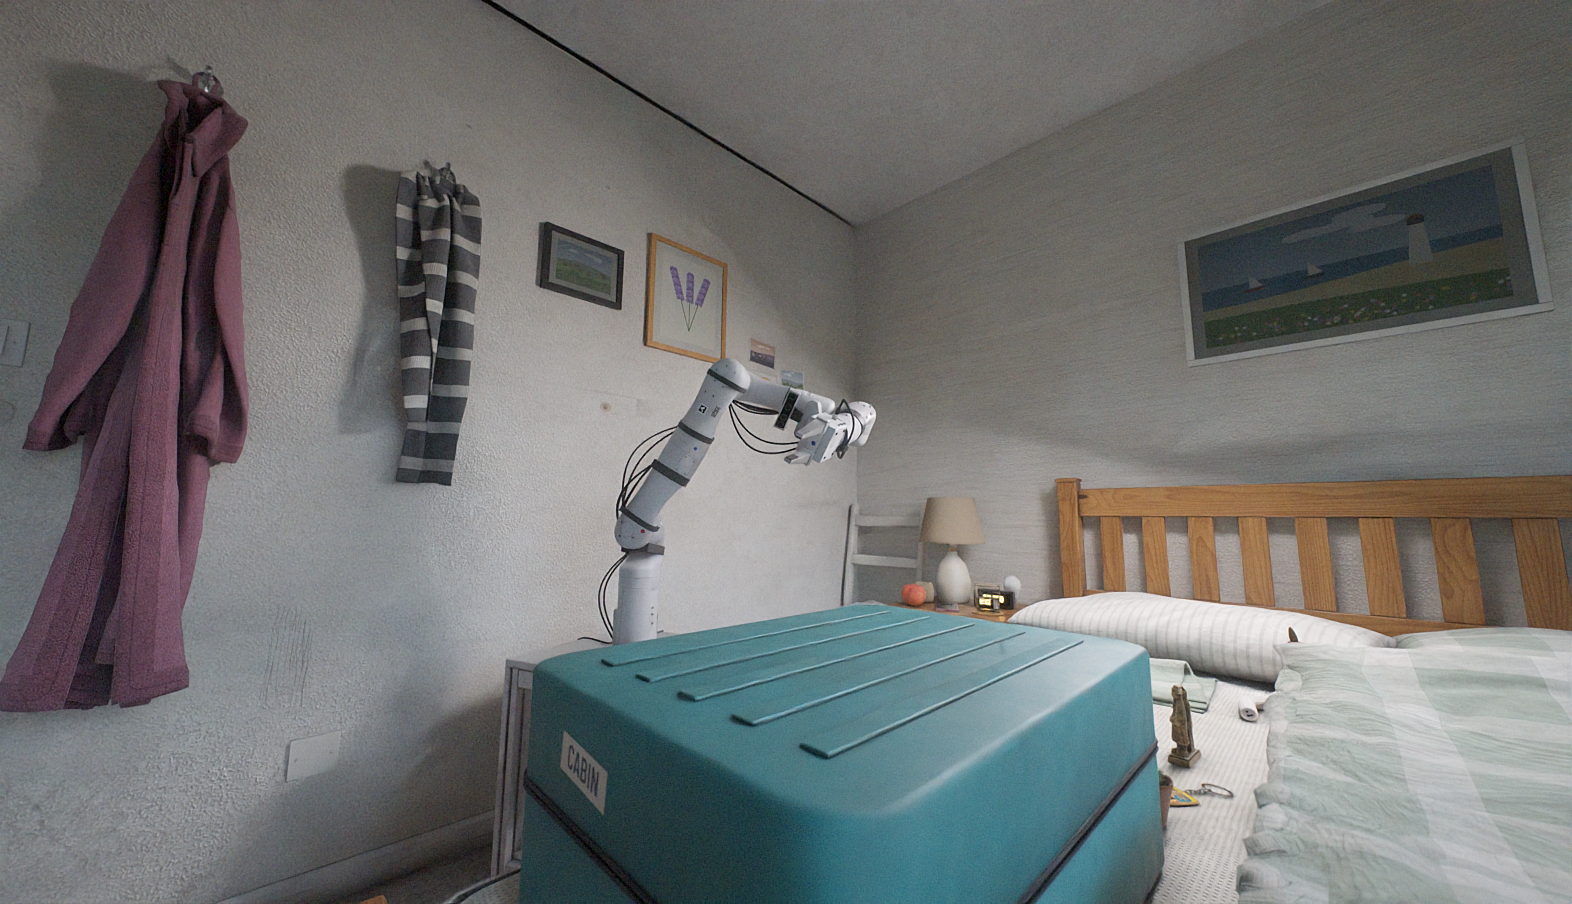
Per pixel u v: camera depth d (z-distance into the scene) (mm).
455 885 1222
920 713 350
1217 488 1570
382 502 1300
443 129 1463
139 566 908
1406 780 487
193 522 1042
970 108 1951
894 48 1706
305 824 1159
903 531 2384
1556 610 1148
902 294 2506
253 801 1109
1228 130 1679
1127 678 484
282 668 1155
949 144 2139
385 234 1350
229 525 1118
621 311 1792
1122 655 516
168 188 1033
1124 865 436
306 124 1260
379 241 1340
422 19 1450
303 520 1198
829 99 1916
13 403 946
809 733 321
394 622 1297
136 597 900
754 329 2208
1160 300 1767
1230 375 1620
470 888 511
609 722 356
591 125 1773
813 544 2346
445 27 1488
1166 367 1738
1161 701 988
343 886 1182
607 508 1699
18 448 946
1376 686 681
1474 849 390
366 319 1309
